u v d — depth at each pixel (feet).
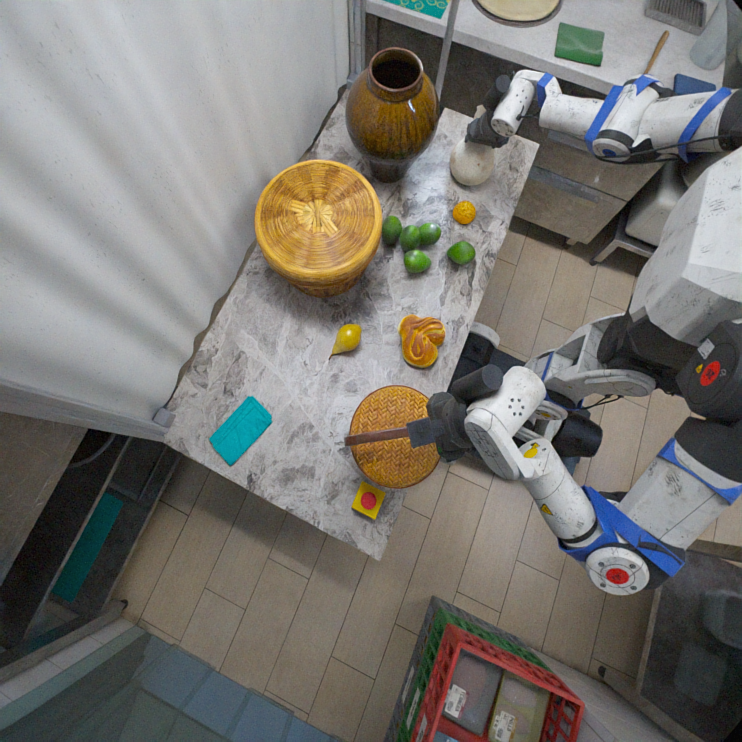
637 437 5.826
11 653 3.509
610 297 6.406
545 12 4.048
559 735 3.861
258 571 5.392
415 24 4.192
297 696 5.009
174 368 3.618
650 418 5.897
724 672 4.356
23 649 3.627
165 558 5.436
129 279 2.680
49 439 2.914
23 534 3.008
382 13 4.236
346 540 3.328
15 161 1.721
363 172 4.269
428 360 3.591
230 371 3.708
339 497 3.417
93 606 4.697
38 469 2.917
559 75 4.024
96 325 2.547
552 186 5.292
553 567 5.382
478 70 4.545
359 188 3.312
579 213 5.621
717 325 1.579
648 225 5.365
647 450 5.776
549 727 4.047
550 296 6.414
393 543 5.477
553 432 4.780
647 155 2.444
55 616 4.645
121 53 1.966
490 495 5.631
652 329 2.072
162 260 2.881
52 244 2.022
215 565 5.412
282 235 3.191
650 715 4.056
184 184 2.753
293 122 3.884
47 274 2.088
